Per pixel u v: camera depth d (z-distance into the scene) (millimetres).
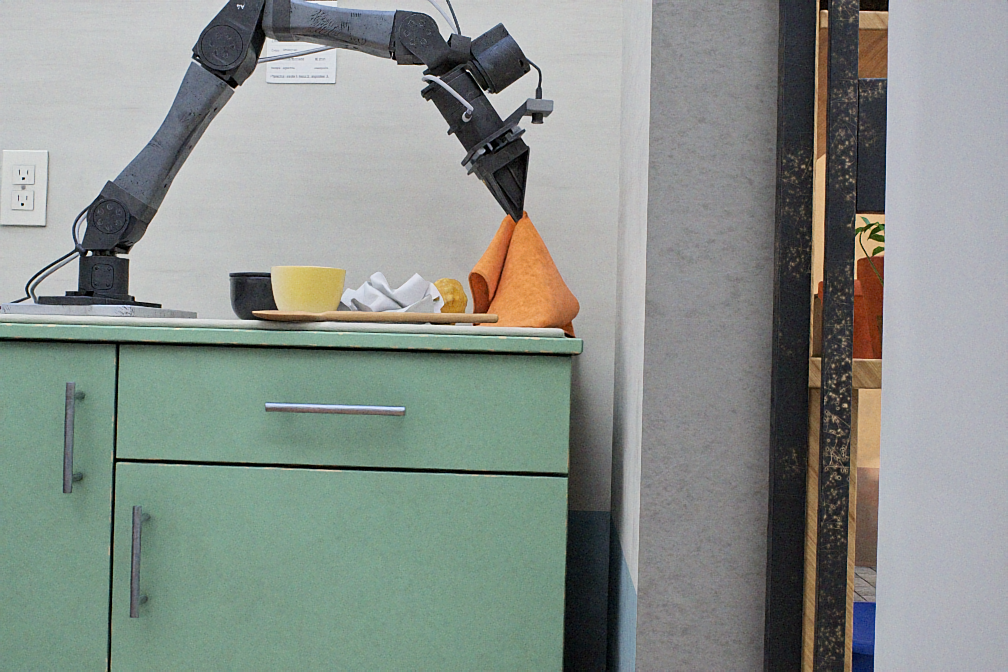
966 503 55
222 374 1452
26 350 1464
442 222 1848
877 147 1101
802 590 1135
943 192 56
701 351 1173
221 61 1594
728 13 1178
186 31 1872
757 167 1174
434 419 1438
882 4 5238
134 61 1875
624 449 1477
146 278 1869
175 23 1873
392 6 1857
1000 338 53
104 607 1454
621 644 1419
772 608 1135
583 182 1839
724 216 1174
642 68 1312
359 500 1441
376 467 1443
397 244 1851
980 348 54
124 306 1517
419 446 1439
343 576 1440
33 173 1873
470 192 1847
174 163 1610
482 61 1609
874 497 5265
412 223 1850
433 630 1434
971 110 55
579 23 1843
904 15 61
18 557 1460
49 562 1458
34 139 1881
